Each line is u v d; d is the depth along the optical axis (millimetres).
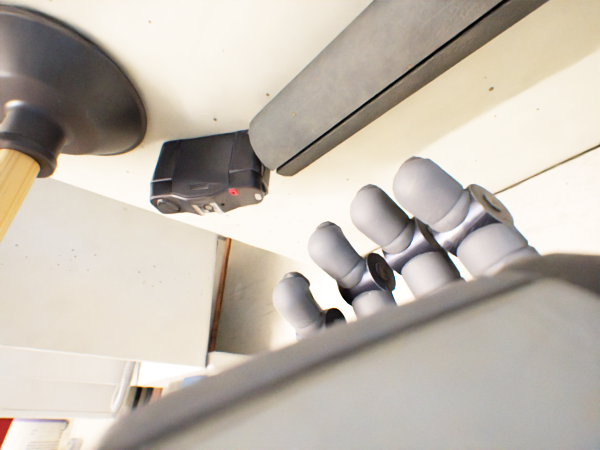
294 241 450
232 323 831
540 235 316
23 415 908
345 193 351
